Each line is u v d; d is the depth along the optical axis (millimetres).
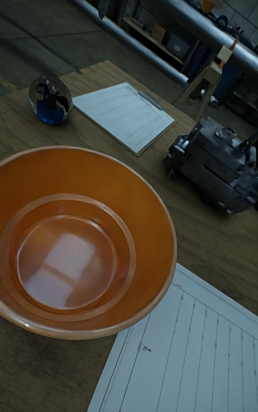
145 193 242
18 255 234
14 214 219
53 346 209
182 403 230
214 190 415
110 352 227
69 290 237
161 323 270
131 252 261
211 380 257
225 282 361
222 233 437
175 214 405
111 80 624
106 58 2832
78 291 241
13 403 178
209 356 272
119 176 248
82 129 428
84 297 240
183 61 3714
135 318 145
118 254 285
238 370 279
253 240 473
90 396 200
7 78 1665
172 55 3599
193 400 236
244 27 3478
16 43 2017
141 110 588
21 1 2598
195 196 470
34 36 2260
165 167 483
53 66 2089
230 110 4171
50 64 2084
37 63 1987
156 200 233
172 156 414
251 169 399
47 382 193
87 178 254
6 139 328
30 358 197
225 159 361
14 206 213
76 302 234
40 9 2735
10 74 1710
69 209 283
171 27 3790
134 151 458
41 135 367
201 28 1341
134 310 164
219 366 271
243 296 361
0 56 1787
